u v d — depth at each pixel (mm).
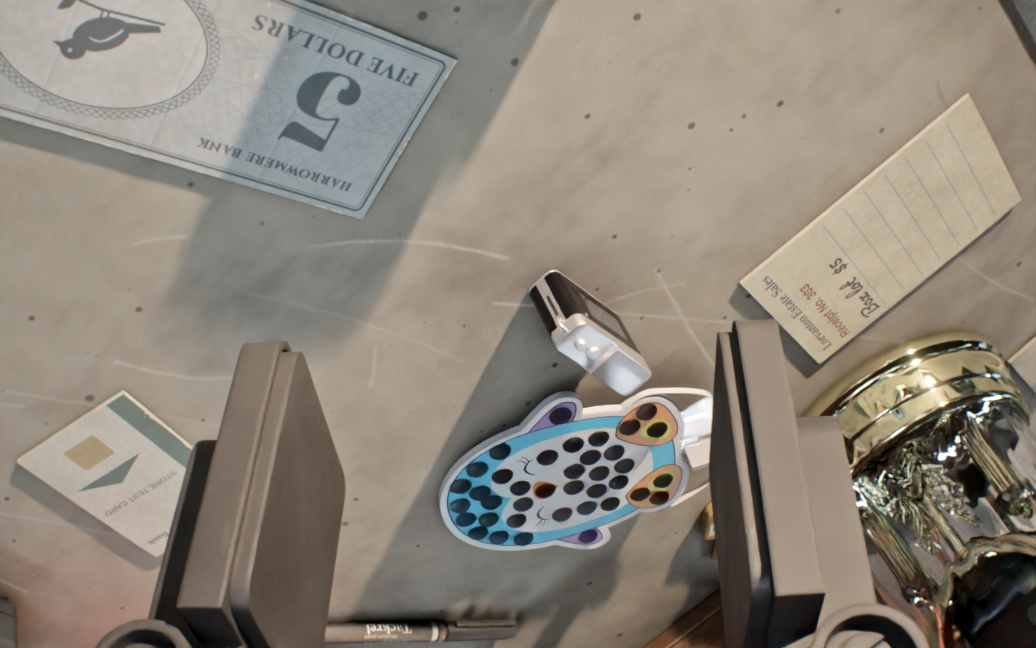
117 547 446
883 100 415
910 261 487
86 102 307
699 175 411
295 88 329
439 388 444
